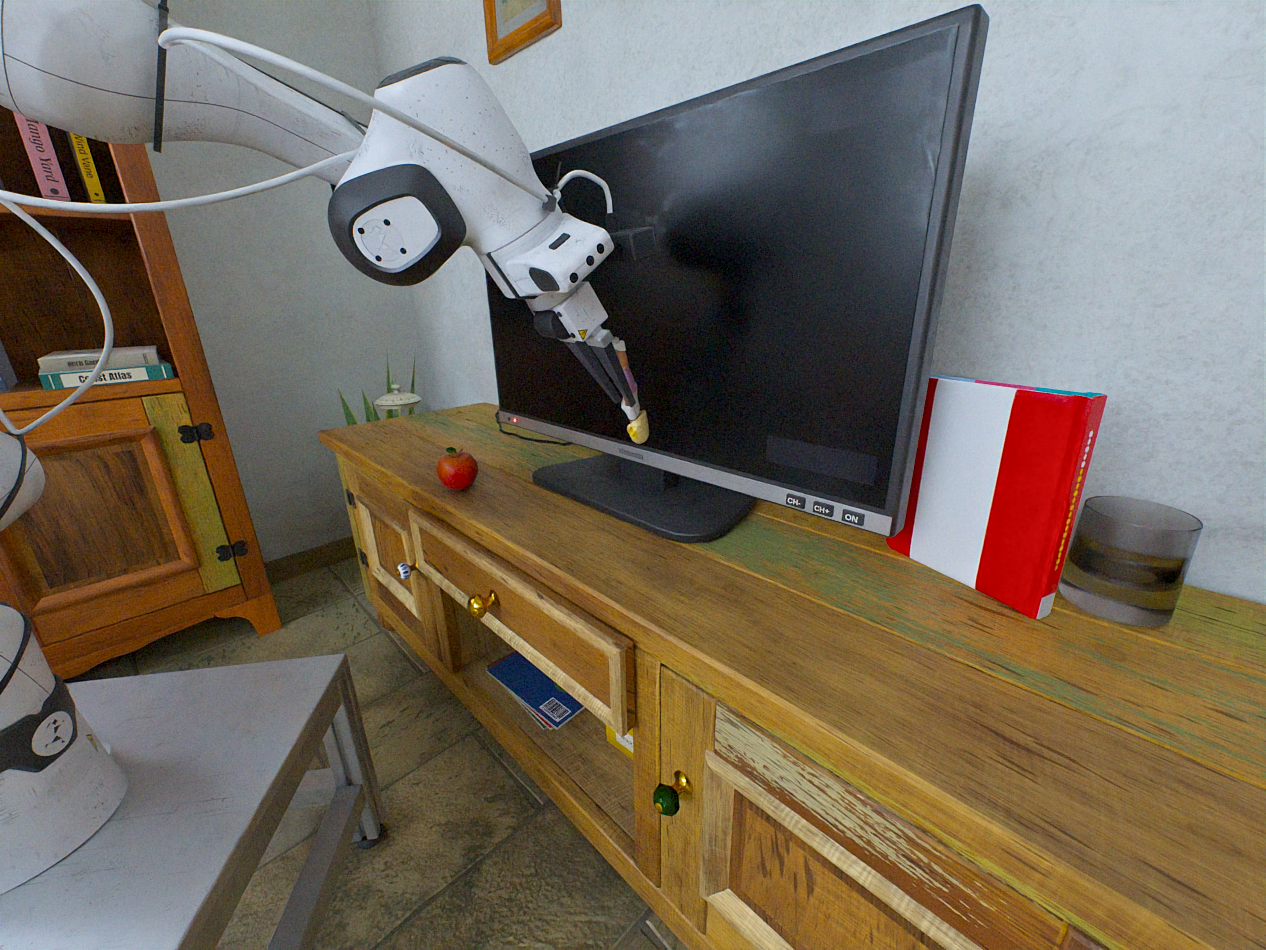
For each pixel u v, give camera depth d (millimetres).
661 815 582
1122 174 502
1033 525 458
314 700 655
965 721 363
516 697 923
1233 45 438
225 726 618
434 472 888
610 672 535
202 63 398
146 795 533
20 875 453
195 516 1178
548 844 818
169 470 1127
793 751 421
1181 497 527
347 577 1604
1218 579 523
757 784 458
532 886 761
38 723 461
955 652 432
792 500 567
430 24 1246
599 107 940
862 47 423
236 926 718
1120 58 485
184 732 610
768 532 650
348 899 748
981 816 299
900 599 506
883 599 507
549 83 1014
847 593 518
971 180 585
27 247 1086
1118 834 287
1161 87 472
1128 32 477
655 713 542
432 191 402
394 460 956
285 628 1361
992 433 477
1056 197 539
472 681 975
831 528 657
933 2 571
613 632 547
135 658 1260
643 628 481
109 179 1146
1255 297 463
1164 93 471
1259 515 493
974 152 577
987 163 572
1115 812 299
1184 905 254
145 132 391
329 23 1384
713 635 457
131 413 1066
